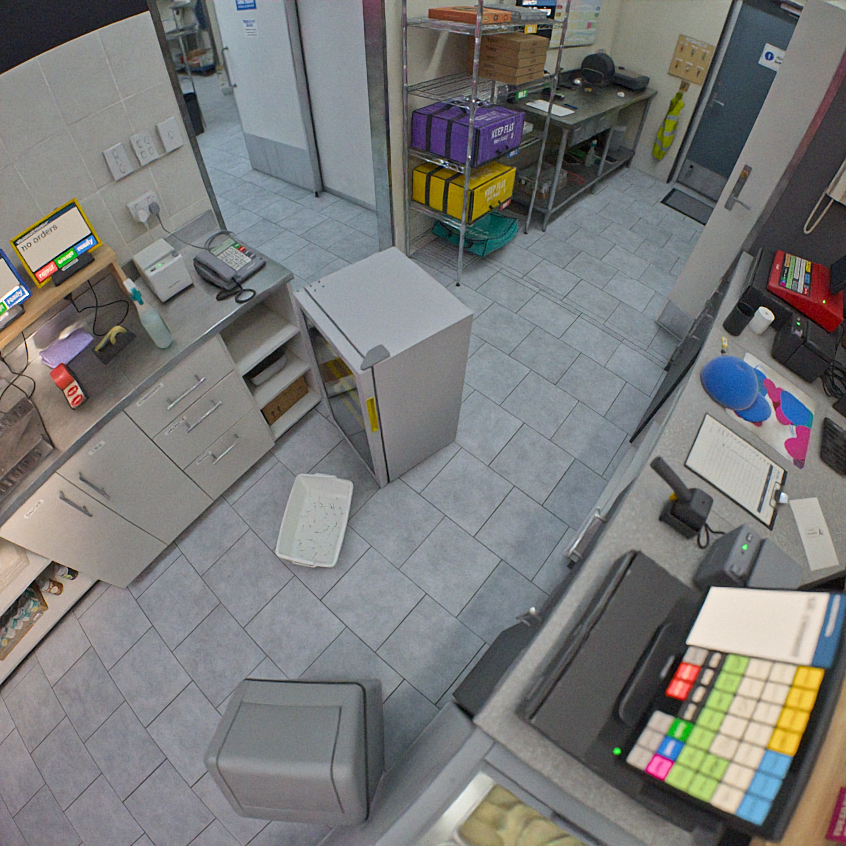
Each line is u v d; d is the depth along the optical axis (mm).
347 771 739
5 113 731
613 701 657
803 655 428
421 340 1320
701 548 911
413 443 1835
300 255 2907
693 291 2236
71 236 1047
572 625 832
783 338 1182
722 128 3071
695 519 870
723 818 344
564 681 681
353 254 2901
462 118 1926
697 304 2261
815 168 1138
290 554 1798
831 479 999
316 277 2770
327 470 2032
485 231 2810
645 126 3487
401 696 1524
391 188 2326
